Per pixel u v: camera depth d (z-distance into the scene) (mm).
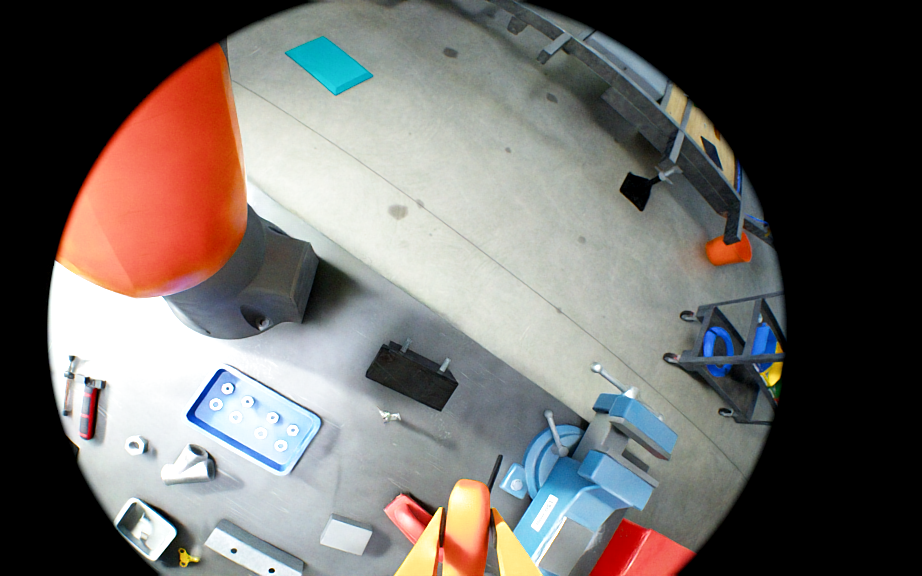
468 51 1860
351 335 573
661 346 1945
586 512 510
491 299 1676
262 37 1533
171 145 131
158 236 157
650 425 516
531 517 552
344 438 550
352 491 543
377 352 581
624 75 1434
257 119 1481
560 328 1760
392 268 1563
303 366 548
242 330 499
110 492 440
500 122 1836
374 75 1669
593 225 1911
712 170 1556
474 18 1930
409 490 567
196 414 494
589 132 2019
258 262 396
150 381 483
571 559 494
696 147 1512
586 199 1925
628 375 1847
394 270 1565
